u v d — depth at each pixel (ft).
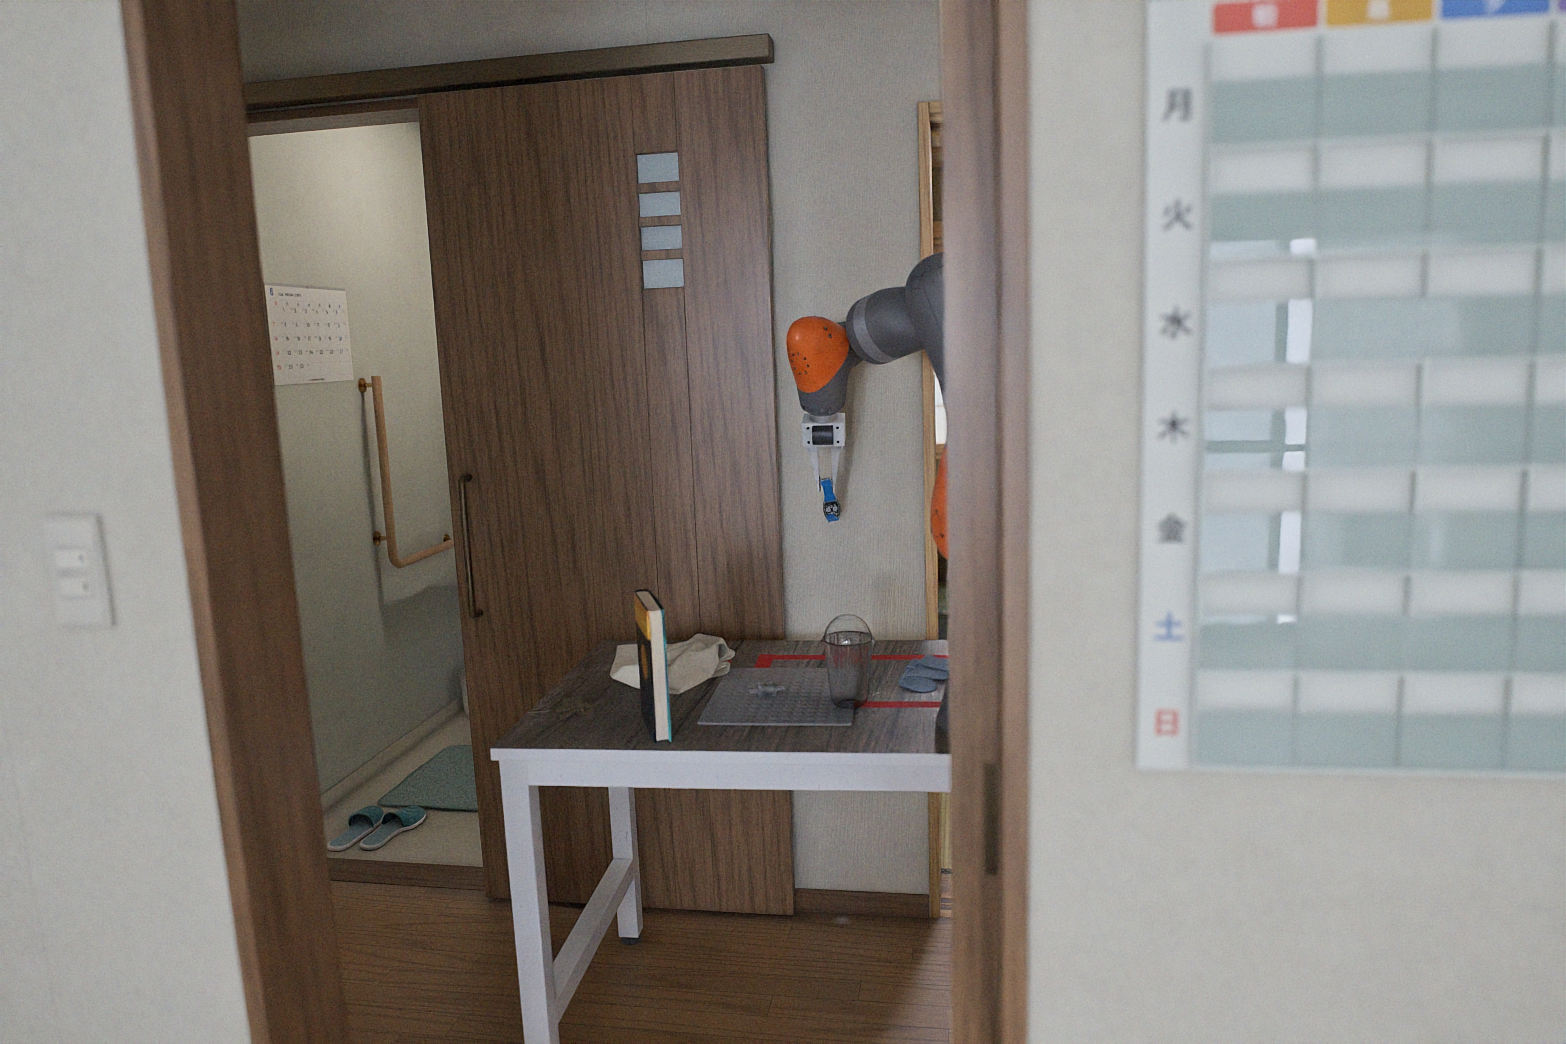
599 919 7.250
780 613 8.132
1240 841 3.092
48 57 3.327
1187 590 2.987
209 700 3.577
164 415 3.462
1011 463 2.998
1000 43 2.823
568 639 8.464
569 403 8.143
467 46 7.979
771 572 8.091
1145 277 2.874
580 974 6.801
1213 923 3.146
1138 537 3.001
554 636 8.481
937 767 5.645
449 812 10.765
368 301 11.794
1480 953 3.026
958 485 3.500
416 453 12.821
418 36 8.030
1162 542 2.977
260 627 3.778
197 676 3.604
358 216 11.599
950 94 3.306
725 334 7.854
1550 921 2.978
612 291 7.944
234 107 3.650
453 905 8.916
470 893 9.111
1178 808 3.107
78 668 3.684
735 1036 7.082
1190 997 3.195
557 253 7.968
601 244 7.900
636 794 8.586
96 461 3.535
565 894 8.848
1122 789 3.126
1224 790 3.076
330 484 11.059
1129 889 3.172
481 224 8.031
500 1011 7.435
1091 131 2.848
